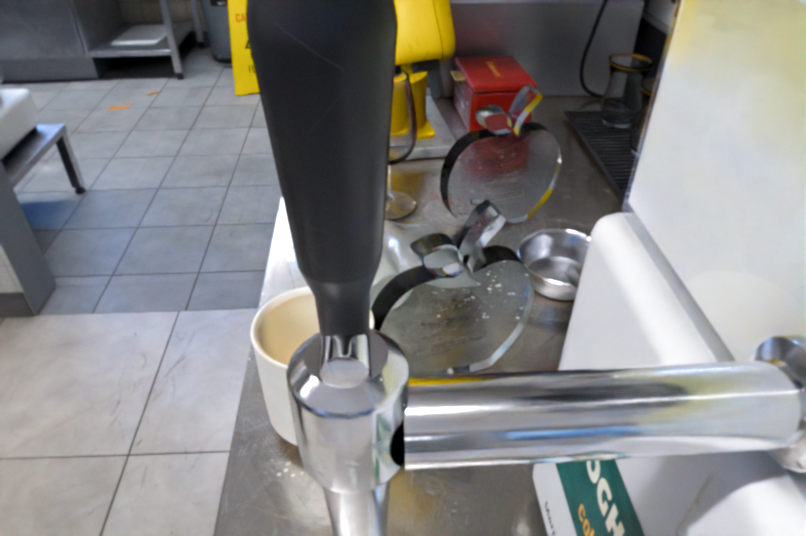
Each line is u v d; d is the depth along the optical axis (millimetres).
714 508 171
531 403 133
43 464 1429
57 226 2268
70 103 3253
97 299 1925
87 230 2246
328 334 116
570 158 789
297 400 121
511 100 816
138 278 2014
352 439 122
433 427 130
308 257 101
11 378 1649
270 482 403
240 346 1759
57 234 2228
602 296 254
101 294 1946
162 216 2327
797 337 144
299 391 121
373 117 86
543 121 884
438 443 131
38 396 1599
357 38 77
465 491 399
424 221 664
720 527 168
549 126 870
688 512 186
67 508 1337
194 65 3745
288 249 621
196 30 3942
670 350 200
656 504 208
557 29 898
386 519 162
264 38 77
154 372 1674
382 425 123
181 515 1329
